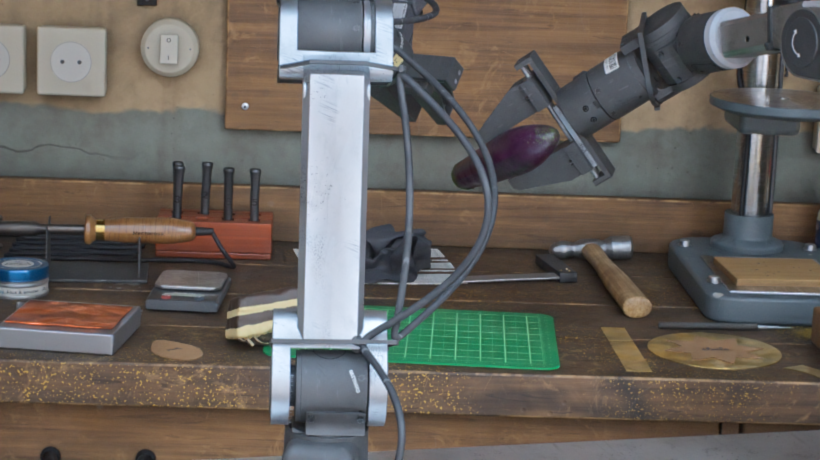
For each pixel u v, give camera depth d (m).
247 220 2.415
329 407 1.556
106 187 2.490
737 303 2.186
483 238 1.531
